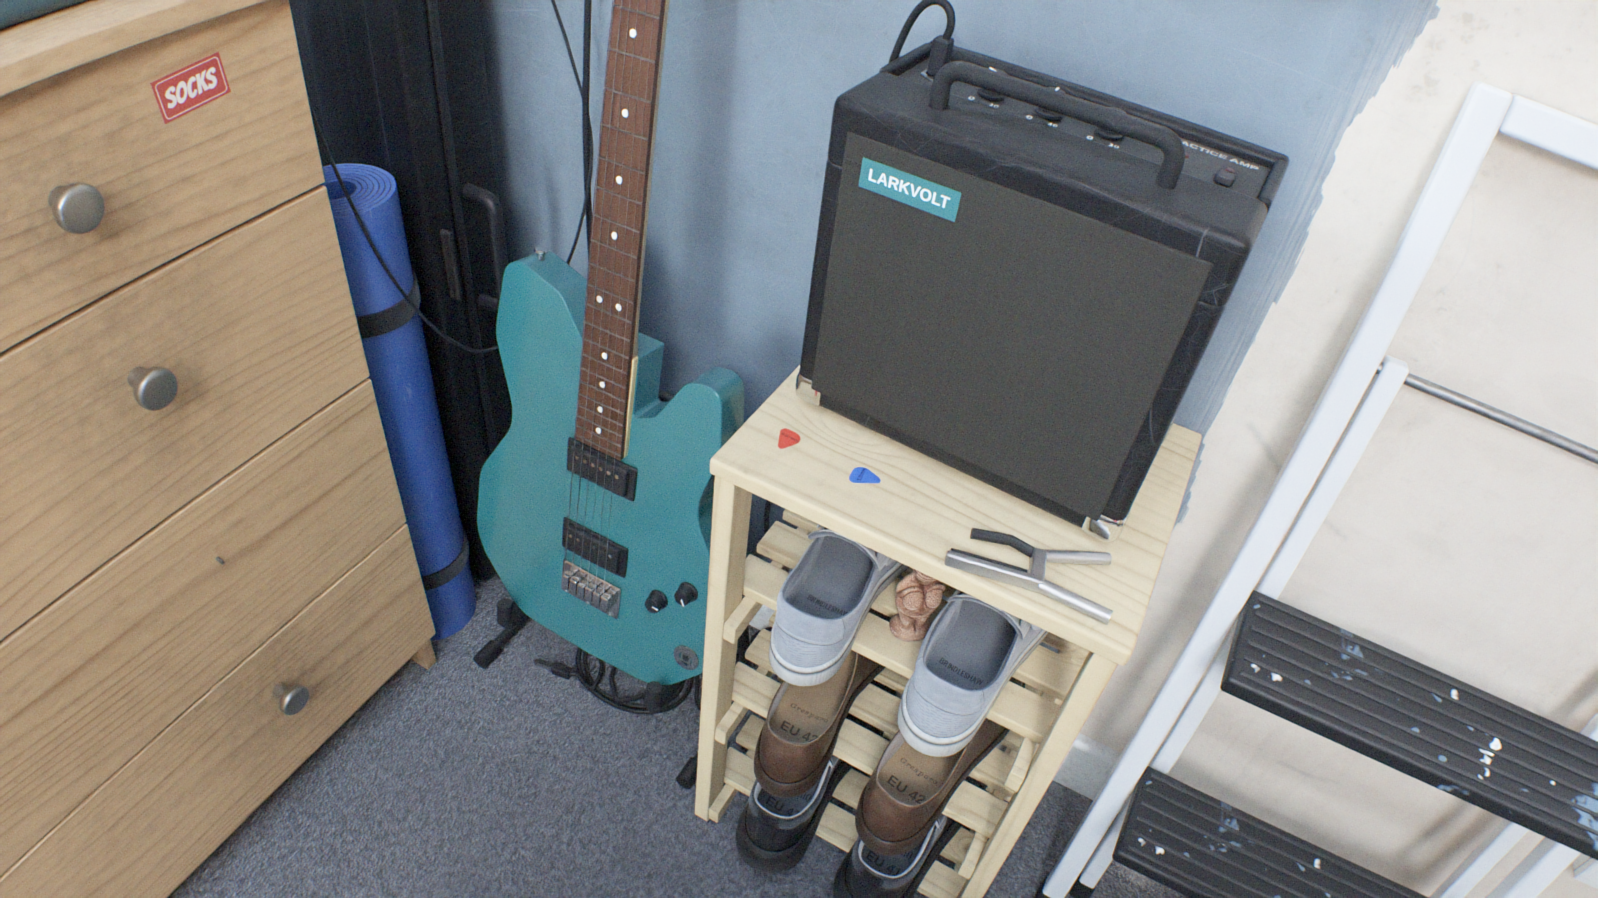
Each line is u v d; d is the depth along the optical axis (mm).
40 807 697
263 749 930
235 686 862
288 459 820
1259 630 750
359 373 859
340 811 1036
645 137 744
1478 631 784
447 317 990
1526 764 675
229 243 682
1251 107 649
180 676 794
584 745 1133
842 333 691
